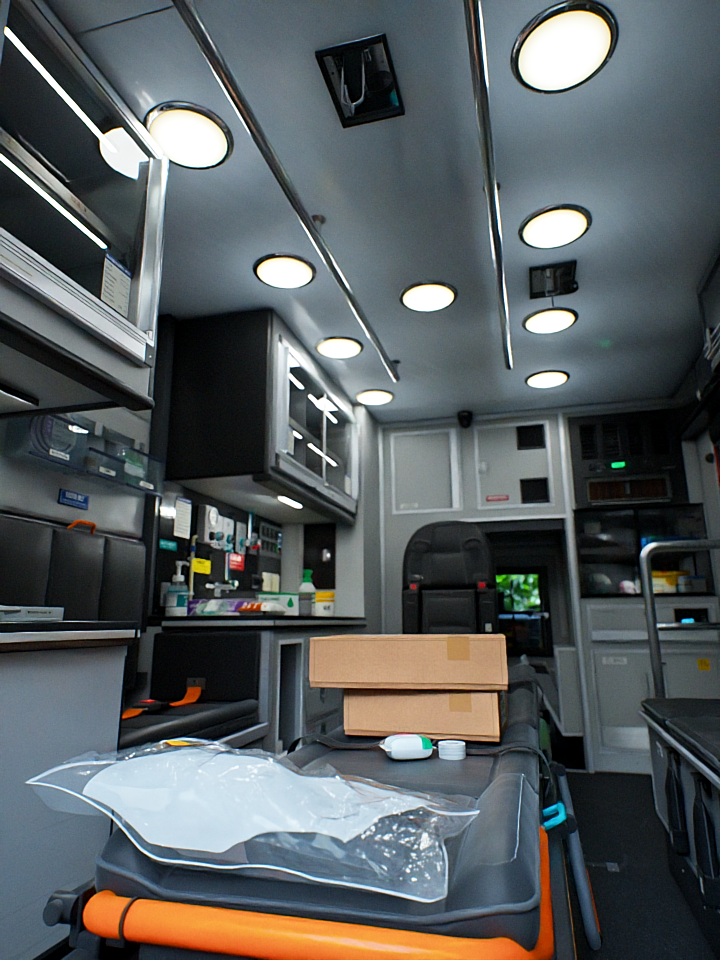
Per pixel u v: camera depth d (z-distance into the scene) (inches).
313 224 67.64
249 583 111.93
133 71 52.30
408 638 55.97
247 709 70.56
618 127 58.53
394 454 142.44
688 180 65.64
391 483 141.01
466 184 65.89
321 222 71.16
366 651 56.47
